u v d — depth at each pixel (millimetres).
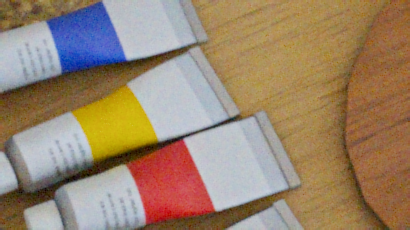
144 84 505
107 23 523
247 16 530
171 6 533
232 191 481
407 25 514
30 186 479
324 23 524
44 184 482
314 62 515
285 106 506
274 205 480
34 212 463
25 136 480
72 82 522
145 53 519
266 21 528
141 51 519
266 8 531
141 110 495
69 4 1479
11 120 515
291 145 496
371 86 501
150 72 511
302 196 484
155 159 482
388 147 486
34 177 476
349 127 492
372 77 503
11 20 1475
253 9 532
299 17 527
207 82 510
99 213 462
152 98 501
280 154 491
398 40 511
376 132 490
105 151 487
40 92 521
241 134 496
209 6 535
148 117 494
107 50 515
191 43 523
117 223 466
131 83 505
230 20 530
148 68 522
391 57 507
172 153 487
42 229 461
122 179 468
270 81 512
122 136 488
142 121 492
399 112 493
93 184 466
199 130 499
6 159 478
